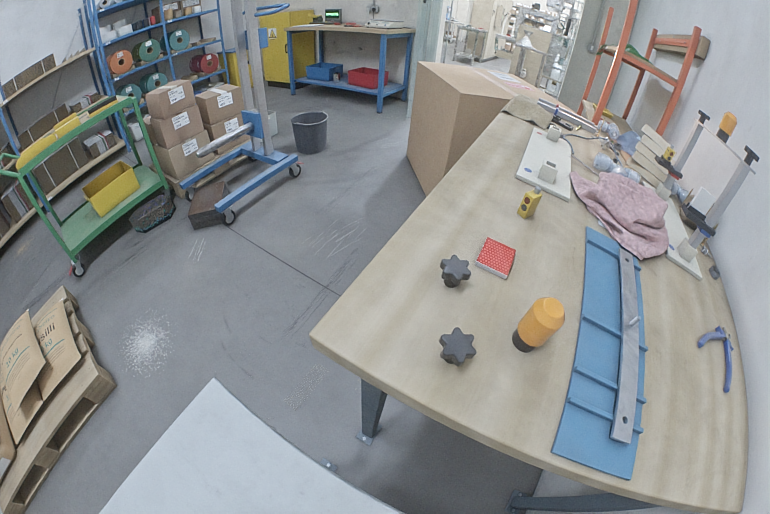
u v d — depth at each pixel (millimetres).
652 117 1011
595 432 219
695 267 392
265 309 1265
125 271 1329
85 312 1107
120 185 1401
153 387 941
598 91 2016
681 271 394
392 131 2566
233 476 192
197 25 2691
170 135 1500
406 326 310
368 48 3003
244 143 2068
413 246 390
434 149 1635
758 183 276
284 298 1312
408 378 271
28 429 503
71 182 2027
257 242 1539
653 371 263
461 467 860
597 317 317
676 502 139
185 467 187
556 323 243
